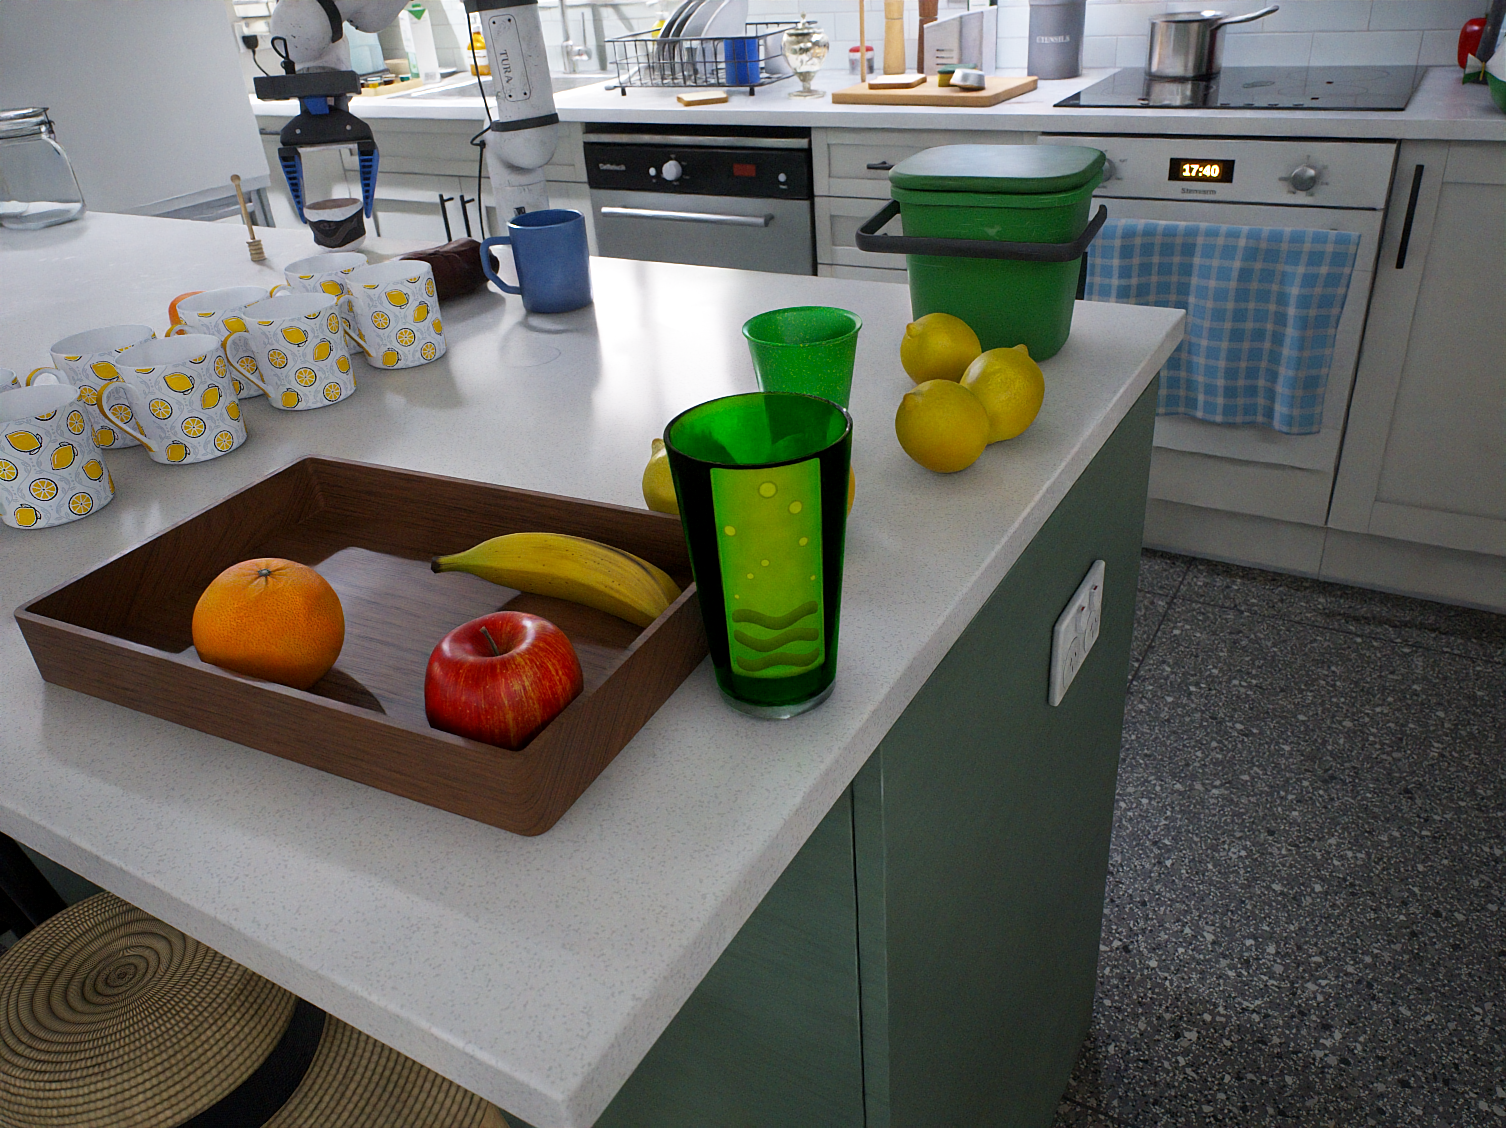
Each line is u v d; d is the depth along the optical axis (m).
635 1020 0.439
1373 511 2.185
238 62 2.763
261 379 1.031
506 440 0.936
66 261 1.619
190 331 1.027
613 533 0.721
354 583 0.737
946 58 2.589
